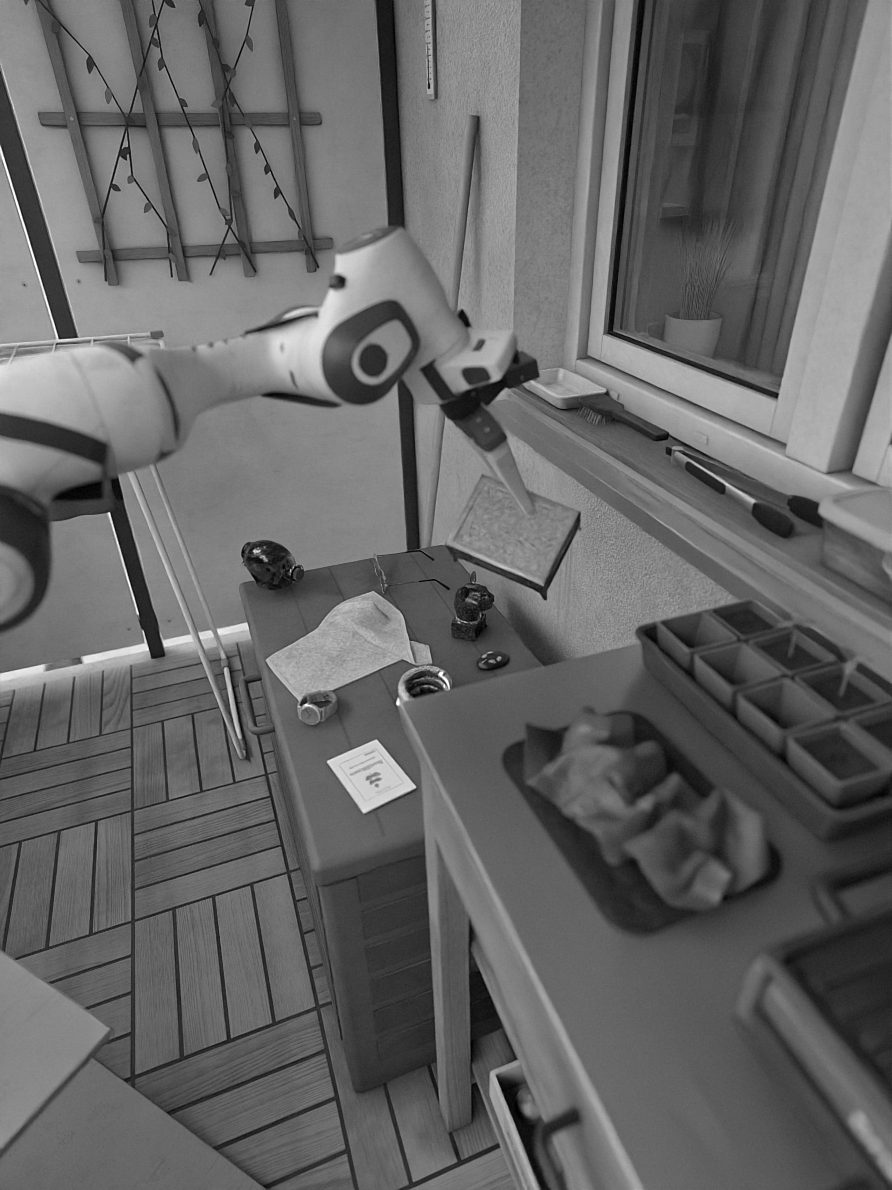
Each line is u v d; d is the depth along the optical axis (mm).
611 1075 473
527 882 592
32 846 1643
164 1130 1162
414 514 2298
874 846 617
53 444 595
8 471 598
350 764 1061
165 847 1629
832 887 510
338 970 1042
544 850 618
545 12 1200
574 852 610
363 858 939
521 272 1382
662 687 795
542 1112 792
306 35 1640
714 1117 453
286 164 1738
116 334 1783
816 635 796
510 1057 1101
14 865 1602
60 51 1506
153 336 1747
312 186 1777
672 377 1216
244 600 1461
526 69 1228
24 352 1687
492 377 799
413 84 1658
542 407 1368
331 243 1840
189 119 1630
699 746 718
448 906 890
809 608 832
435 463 1691
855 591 797
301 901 1505
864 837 625
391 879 980
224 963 1399
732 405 1098
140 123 1605
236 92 1644
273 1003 1333
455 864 744
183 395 676
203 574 2148
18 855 1627
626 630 1250
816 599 842
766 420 1041
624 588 1229
